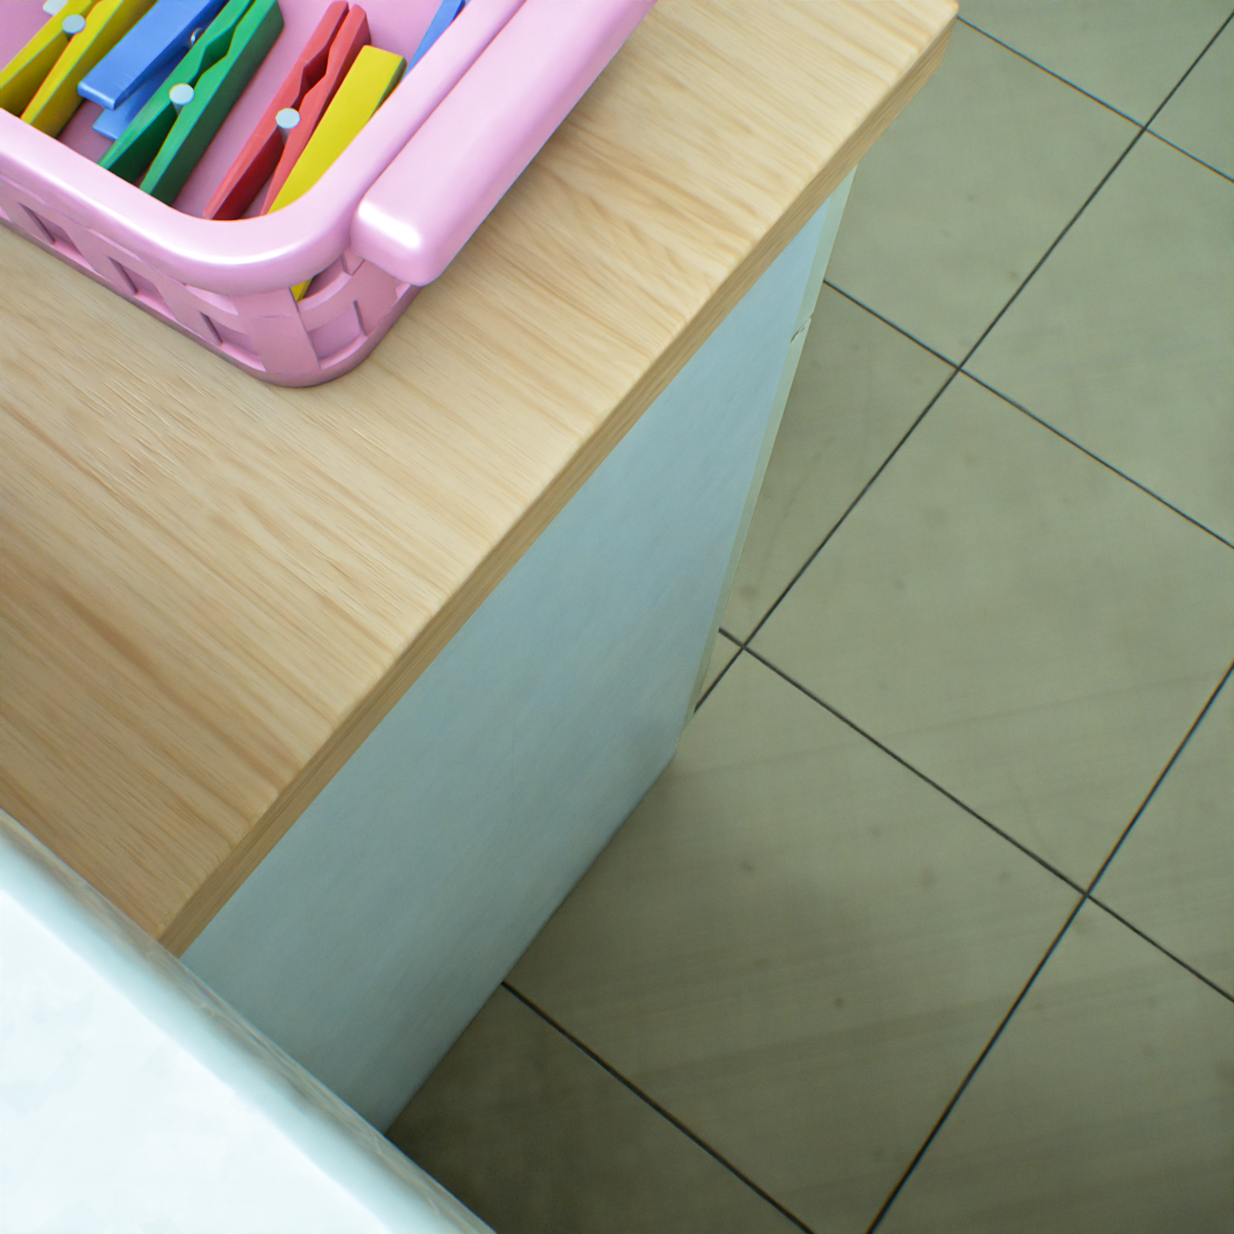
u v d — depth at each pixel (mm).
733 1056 1052
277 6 360
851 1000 1067
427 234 264
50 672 313
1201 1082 1051
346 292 302
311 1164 140
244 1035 154
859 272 1286
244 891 362
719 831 1109
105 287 341
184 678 313
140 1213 139
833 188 386
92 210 262
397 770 417
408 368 340
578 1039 1054
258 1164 140
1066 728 1142
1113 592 1183
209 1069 143
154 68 347
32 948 147
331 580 322
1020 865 1105
